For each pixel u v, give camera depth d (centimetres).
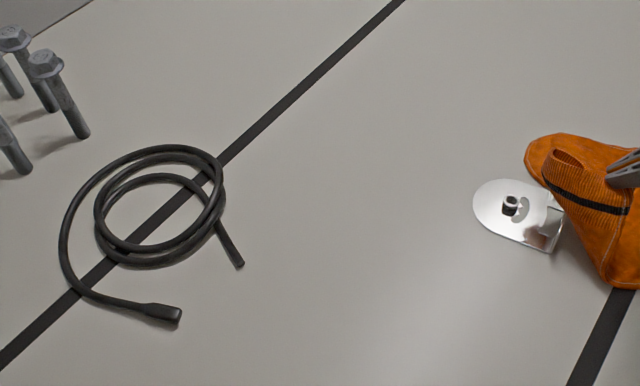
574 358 42.1
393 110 60.3
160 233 52.2
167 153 58.8
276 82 64.7
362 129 58.9
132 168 56.8
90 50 71.3
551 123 57.4
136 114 63.0
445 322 44.6
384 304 46.0
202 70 67.1
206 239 51.4
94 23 75.1
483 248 48.7
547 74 62.2
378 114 60.1
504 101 60.0
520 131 57.1
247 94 63.7
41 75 53.4
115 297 48.3
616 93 59.5
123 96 65.1
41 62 52.8
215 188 53.0
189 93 64.6
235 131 60.1
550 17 68.6
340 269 48.4
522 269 47.1
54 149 60.4
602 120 57.2
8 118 64.1
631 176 41.7
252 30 71.5
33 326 47.1
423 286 46.8
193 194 54.9
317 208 52.8
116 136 60.9
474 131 57.5
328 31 70.1
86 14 76.6
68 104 57.3
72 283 48.6
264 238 51.0
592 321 43.8
